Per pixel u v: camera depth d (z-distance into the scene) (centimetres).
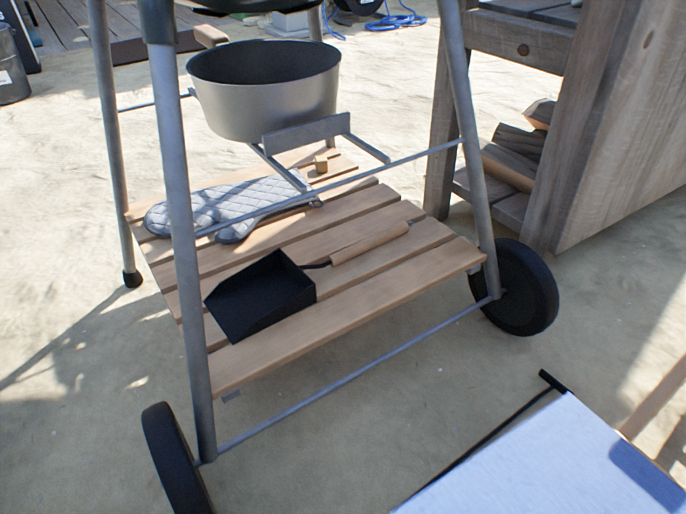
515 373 76.9
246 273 67.0
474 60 205.6
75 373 79.2
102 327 87.5
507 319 80.5
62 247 107.5
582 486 34.8
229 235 73.4
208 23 273.9
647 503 33.7
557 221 80.3
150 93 185.9
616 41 61.5
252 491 63.2
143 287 96.0
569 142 72.8
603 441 37.5
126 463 66.7
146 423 52.0
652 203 114.9
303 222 79.5
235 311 63.1
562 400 40.5
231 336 59.6
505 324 81.2
